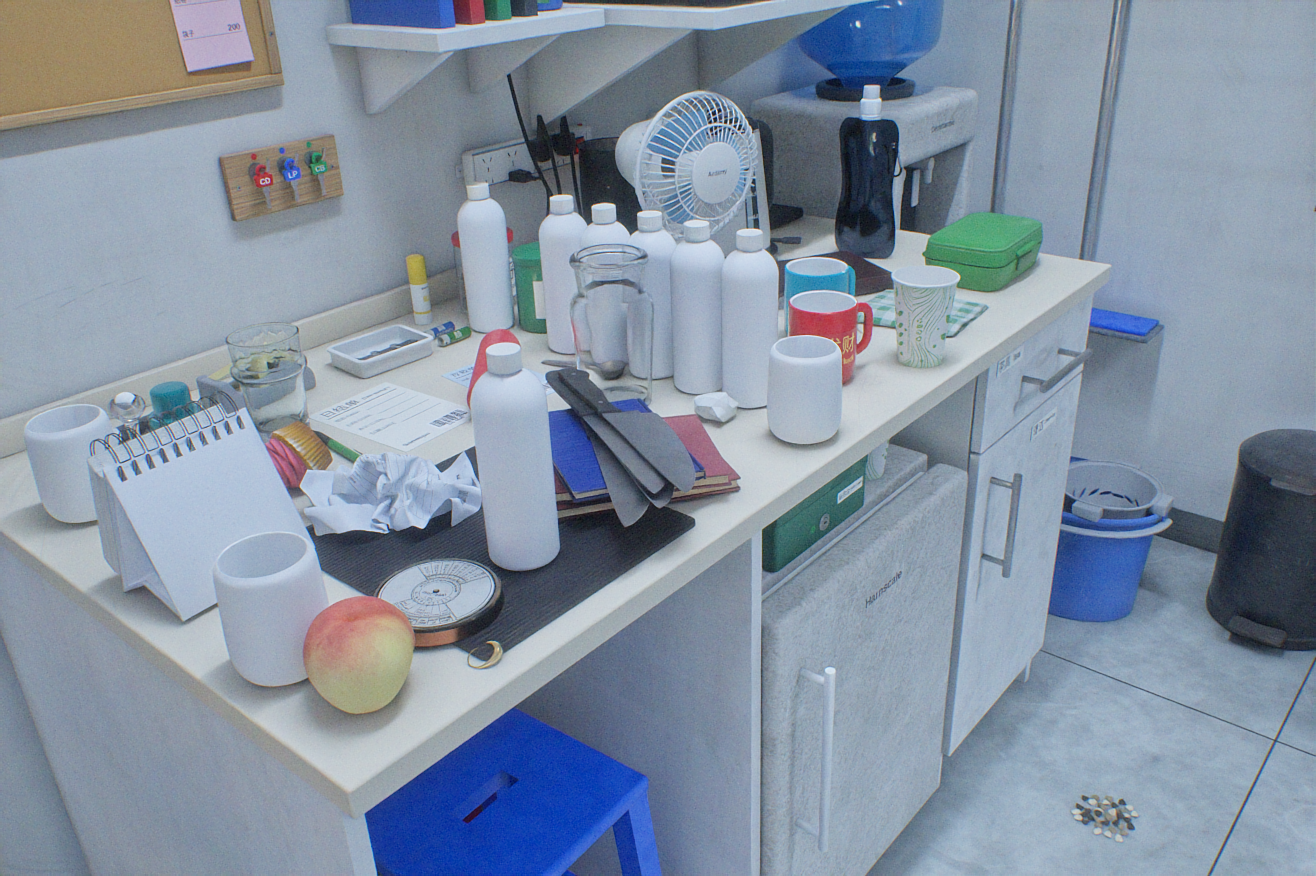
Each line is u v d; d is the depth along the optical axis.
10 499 1.136
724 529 1.026
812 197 2.063
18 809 1.359
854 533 1.360
